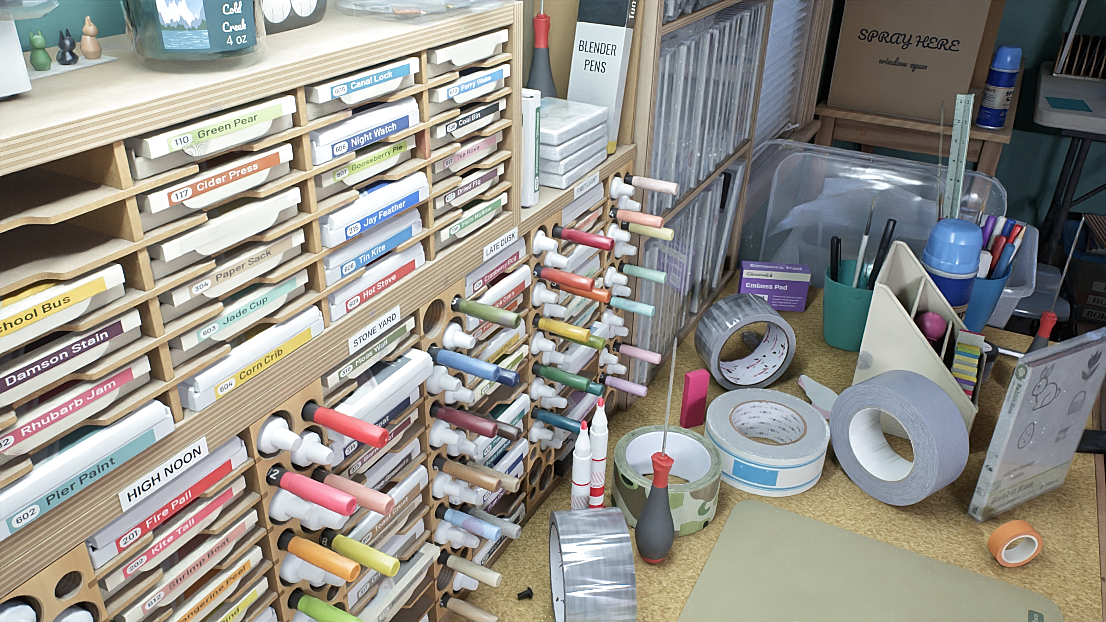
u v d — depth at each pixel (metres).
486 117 0.599
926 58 2.177
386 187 0.517
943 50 2.150
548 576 0.786
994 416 1.031
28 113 0.332
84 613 0.389
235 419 0.445
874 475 0.886
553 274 0.713
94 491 0.377
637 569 0.797
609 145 0.817
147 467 0.401
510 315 0.597
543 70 0.833
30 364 0.339
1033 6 2.929
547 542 0.824
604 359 0.925
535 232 0.705
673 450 0.901
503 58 0.596
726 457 0.897
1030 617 0.758
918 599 0.773
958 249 1.015
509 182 0.649
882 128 2.292
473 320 0.644
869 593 0.778
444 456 0.659
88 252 0.358
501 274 0.691
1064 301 2.033
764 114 1.976
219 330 0.424
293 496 0.498
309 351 0.485
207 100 0.380
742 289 1.242
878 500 0.891
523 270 0.700
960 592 0.782
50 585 0.369
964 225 1.028
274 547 0.500
